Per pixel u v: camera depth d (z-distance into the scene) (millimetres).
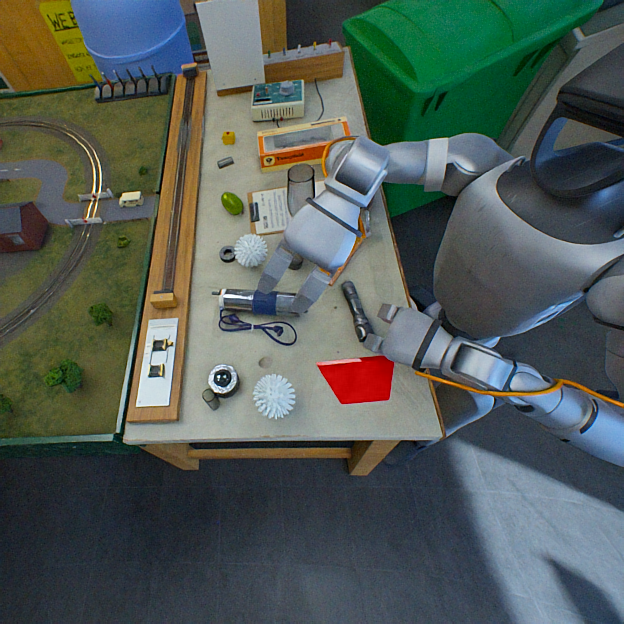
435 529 1311
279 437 722
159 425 767
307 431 719
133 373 837
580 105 429
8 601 1410
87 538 1452
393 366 752
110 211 1094
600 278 526
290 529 1366
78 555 1431
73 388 789
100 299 945
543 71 1605
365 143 451
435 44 1286
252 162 1111
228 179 1091
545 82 1590
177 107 1267
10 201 1180
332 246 482
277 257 512
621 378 534
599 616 1218
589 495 1323
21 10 2270
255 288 894
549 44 1326
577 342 1545
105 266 996
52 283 988
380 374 748
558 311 643
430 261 1813
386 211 948
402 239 1898
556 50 1560
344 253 484
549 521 1298
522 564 1258
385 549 1302
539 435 1406
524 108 1690
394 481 1391
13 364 889
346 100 1181
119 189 1137
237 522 1400
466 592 1239
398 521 1333
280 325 836
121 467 1557
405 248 1870
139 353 834
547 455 1377
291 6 3169
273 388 699
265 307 809
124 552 1410
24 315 953
